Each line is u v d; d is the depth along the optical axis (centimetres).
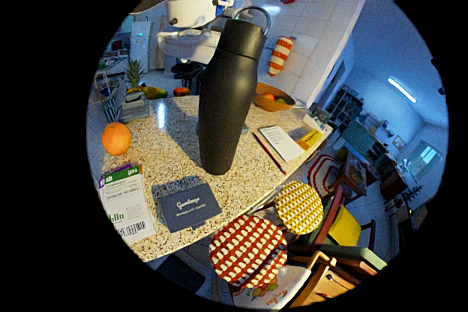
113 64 56.6
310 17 64.2
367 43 145.6
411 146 198.0
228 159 18.1
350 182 127.3
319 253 22.3
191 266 28.6
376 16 62.0
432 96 69.3
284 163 31.5
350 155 185.6
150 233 6.4
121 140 10.2
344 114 400.9
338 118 398.8
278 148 34.8
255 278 17.5
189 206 12.9
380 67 193.0
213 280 22.1
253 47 8.9
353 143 351.3
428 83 63.7
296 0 63.7
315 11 58.9
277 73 98.5
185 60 20.9
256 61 10.5
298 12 68.7
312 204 53.3
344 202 136.1
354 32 141.9
